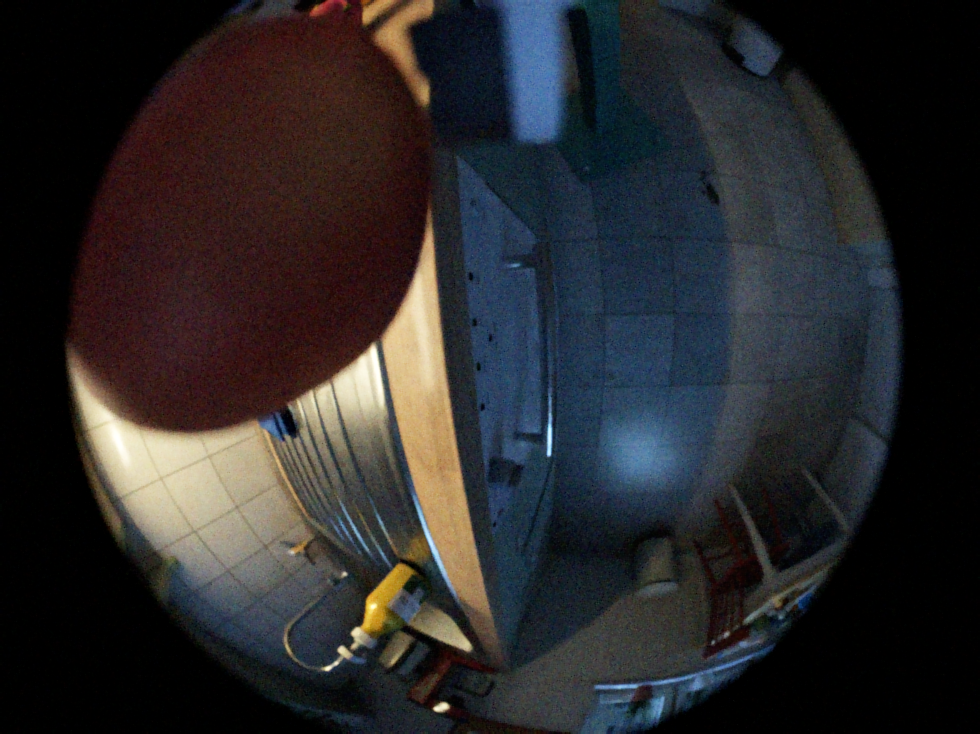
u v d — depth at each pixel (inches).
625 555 40.33
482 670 14.19
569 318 37.51
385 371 5.96
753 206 20.05
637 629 19.79
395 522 8.17
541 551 33.48
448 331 5.32
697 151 22.23
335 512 11.22
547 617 29.53
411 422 6.02
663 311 31.32
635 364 34.55
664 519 35.45
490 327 9.80
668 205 27.38
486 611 7.75
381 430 6.46
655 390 33.77
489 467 9.61
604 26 7.93
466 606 8.29
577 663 16.32
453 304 5.52
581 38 10.79
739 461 27.44
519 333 14.45
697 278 27.95
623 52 19.92
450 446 5.66
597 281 34.66
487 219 9.63
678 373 31.74
